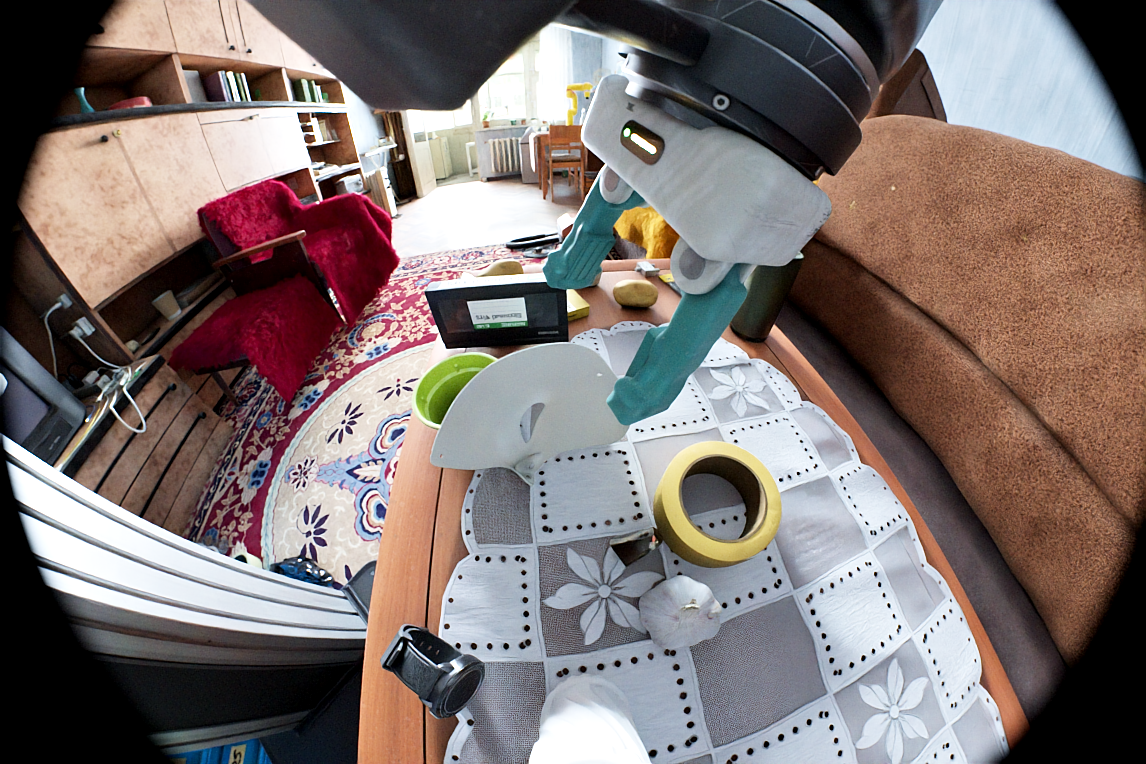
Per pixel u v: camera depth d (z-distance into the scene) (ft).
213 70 1.986
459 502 0.828
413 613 0.561
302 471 2.318
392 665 0.354
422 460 0.929
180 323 2.118
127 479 0.999
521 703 0.425
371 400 3.128
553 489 0.869
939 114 1.232
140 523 0.282
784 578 0.612
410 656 0.368
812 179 0.186
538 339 1.366
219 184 2.575
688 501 0.838
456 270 5.725
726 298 0.244
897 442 1.317
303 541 1.797
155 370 1.499
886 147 1.248
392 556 0.671
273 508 1.950
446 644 0.505
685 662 0.490
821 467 0.867
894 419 1.455
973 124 1.270
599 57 11.129
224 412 2.727
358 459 2.524
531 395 0.831
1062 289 0.432
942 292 1.045
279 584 0.690
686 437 1.013
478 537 0.749
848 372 1.817
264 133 3.293
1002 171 0.607
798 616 0.533
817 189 0.181
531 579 0.660
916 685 0.283
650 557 0.714
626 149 0.232
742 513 0.785
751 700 0.396
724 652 0.500
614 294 1.628
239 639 0.353
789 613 0.545
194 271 2.923
